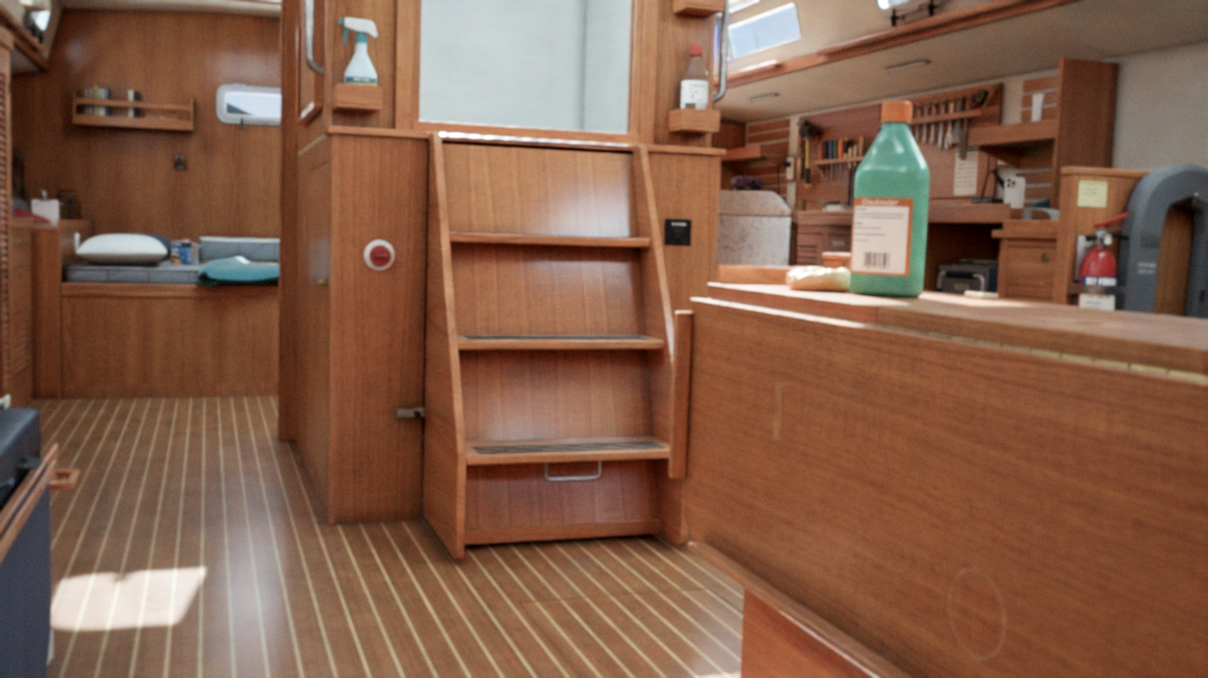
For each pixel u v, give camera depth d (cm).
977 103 468.5
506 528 291.4
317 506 327.1
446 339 283.8
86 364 504.0
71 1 601.6
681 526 292.0
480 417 295.2
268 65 656.0
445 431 284.9
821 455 135.4
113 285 504.5
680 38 336.9
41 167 623.6
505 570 271.8
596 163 320.6
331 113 306.8
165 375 515.0
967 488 109.4
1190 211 298.1
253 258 581.0
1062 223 288.2
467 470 291.3
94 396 506.4
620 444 294.6
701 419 168.3
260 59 654.3
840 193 580.7
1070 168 285.1
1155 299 297.2
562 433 301.4
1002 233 387.4
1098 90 403.2
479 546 291.6
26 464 180.8
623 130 400.6
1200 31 361.5
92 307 502.6
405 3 309.5
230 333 522.2
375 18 308.4
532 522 293.9
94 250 505.0
